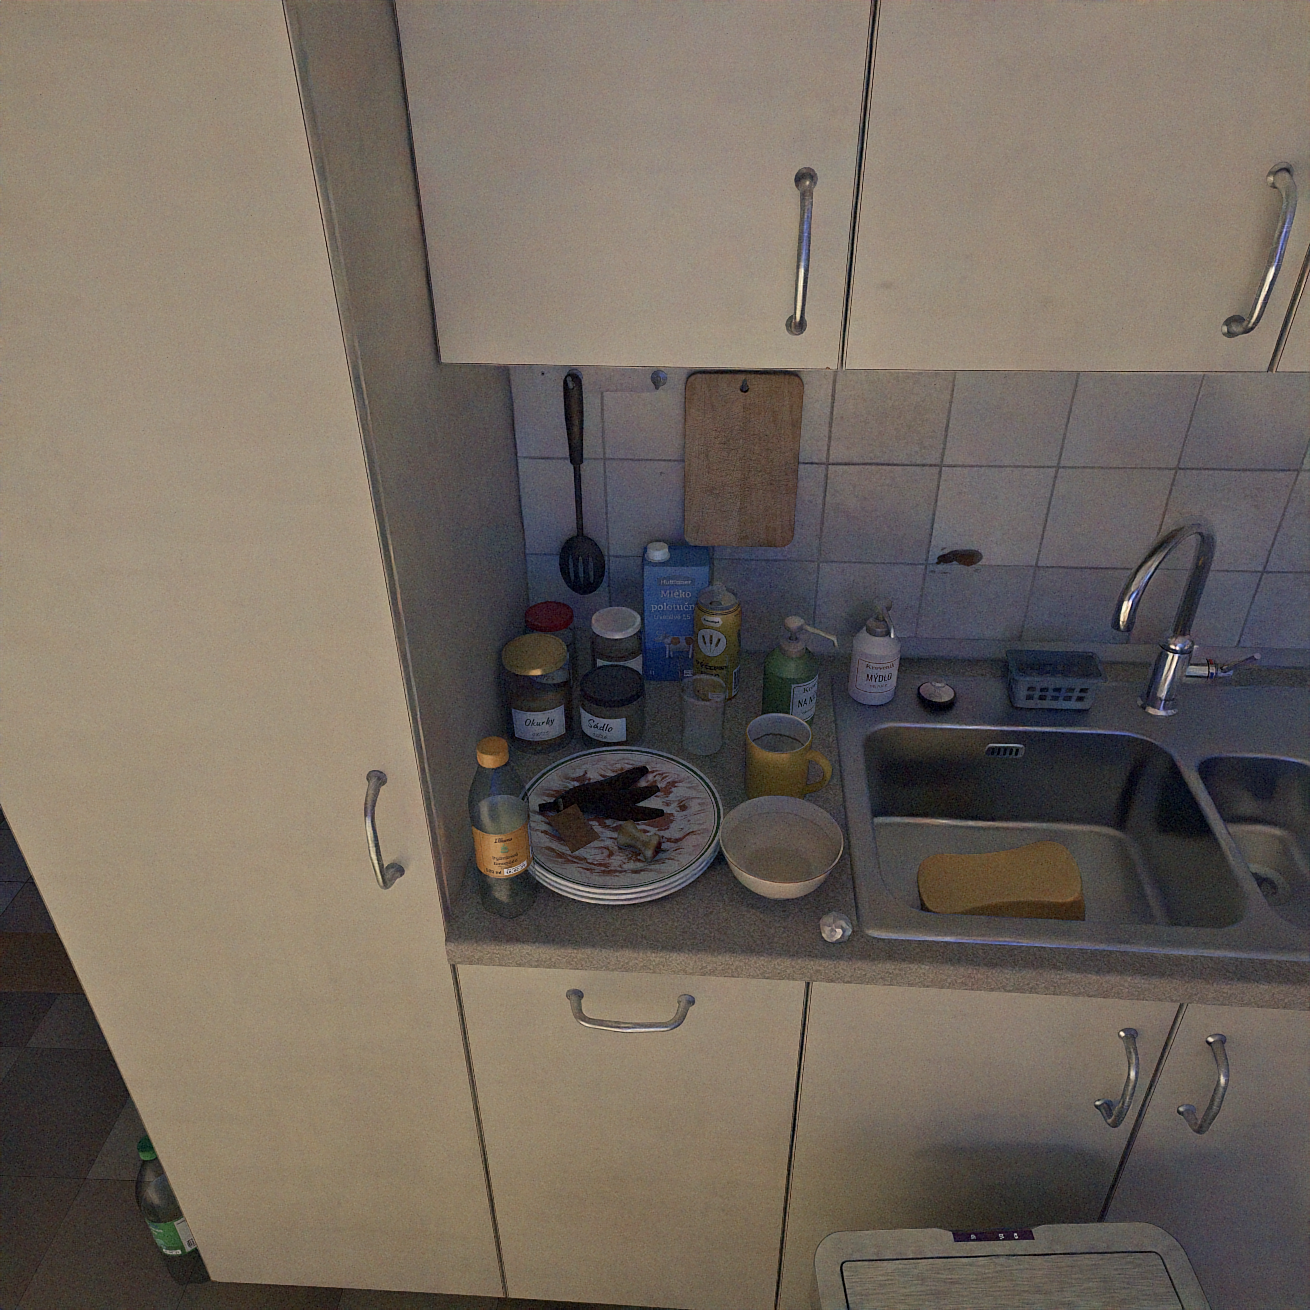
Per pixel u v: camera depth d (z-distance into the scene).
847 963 1.170
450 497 1.163
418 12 0.929
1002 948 1.181
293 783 1.105
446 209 1.015
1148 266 1.002
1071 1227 1.259
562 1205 1.508
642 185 0.991
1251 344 1.035
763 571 1.587
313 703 1.045
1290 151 0.945
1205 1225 1.423
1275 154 0.947
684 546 1.532
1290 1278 1.474
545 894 1.250
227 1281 1.682
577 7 0.919
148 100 0.759
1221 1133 1.316
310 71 0.759
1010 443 1.453
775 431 1.416
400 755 1.074
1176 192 0.967
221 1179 1.525
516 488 1.523
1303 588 1.545
